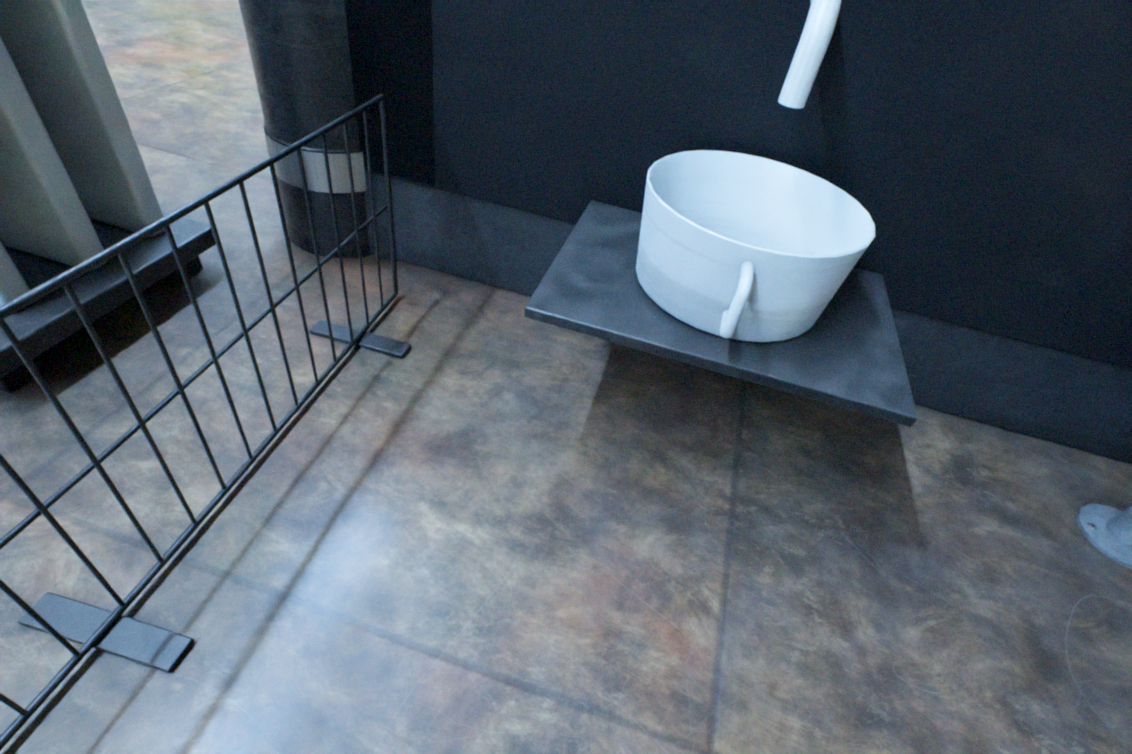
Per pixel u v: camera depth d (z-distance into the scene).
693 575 0.524
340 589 0.473
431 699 0.422
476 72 0.631
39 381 0.325
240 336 0.484
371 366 0.668
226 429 0.575
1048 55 0.493
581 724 0.422
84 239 0.612
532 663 0.450
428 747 0.399
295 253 0.814
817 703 0.455
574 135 0.645
